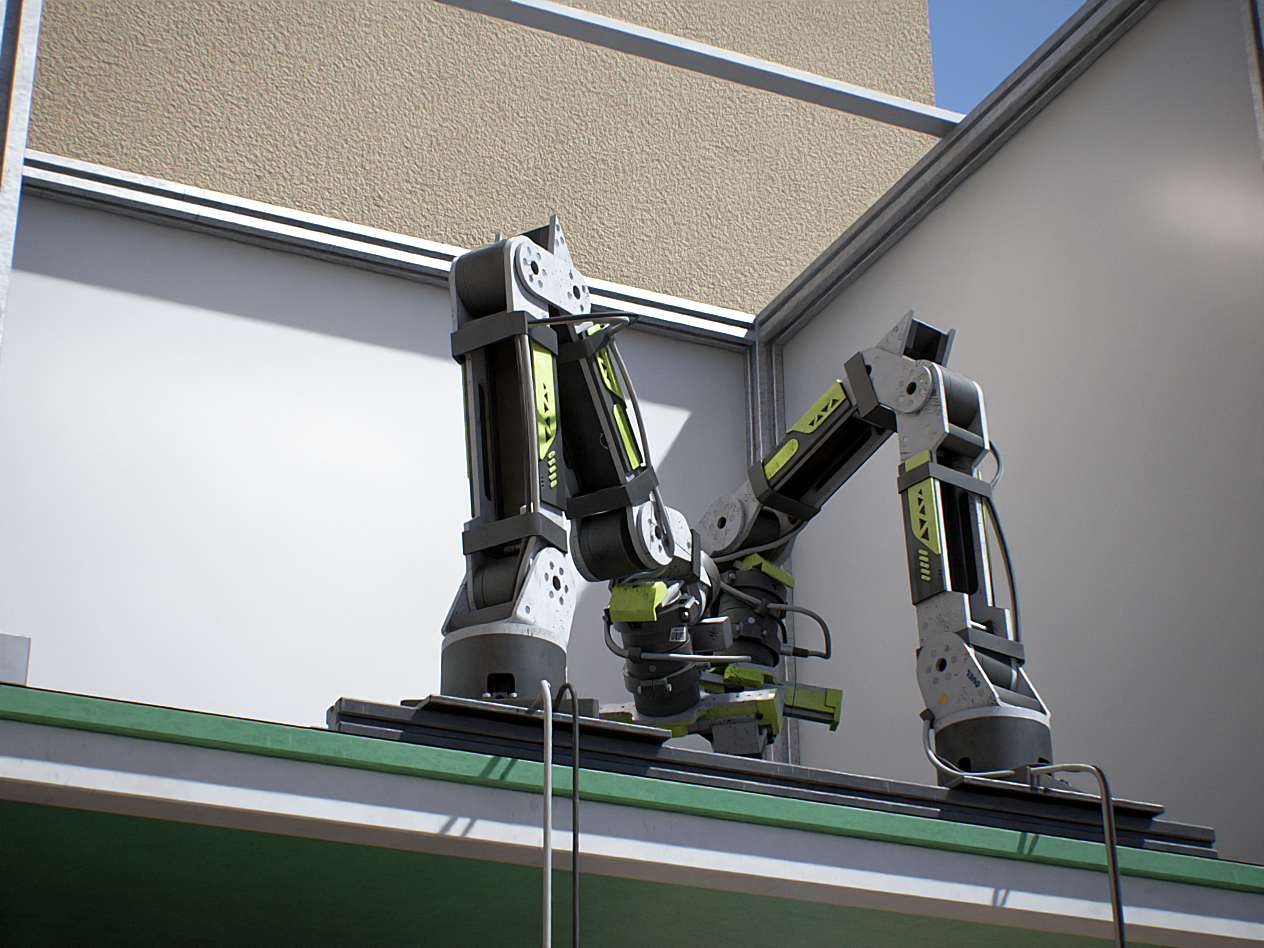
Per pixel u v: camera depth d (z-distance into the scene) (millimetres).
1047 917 1850
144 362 2927
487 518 1897
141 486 2860
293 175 3281
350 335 3068
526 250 1930
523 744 1717
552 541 1853
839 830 1783
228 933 2030
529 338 1912
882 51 3838
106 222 2982
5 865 1850
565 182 3470
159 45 3275
